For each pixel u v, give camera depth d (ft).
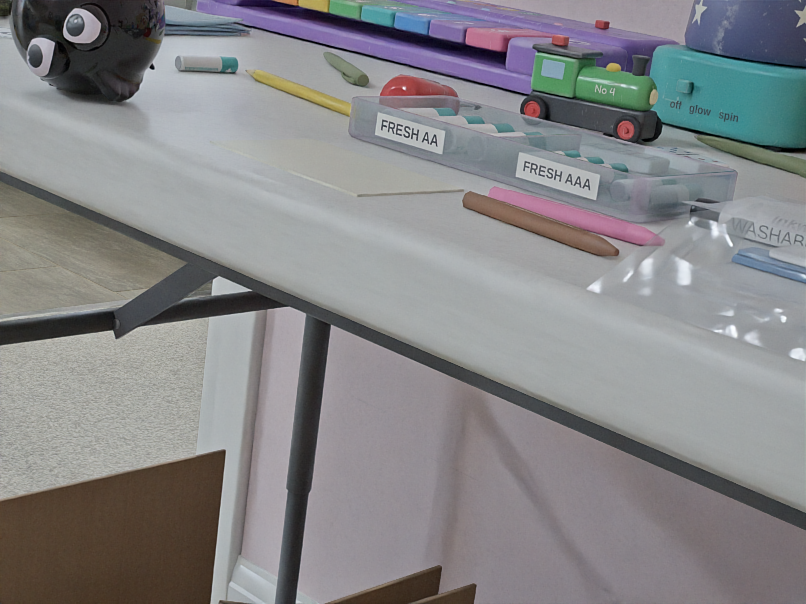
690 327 1.722
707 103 3.236
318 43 4.069
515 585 4.621
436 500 4.829
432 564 4.872
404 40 3.910
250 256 2.220
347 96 3.165
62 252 10.909
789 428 1.602
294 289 2.161
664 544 4.202
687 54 3.267
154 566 4.246
